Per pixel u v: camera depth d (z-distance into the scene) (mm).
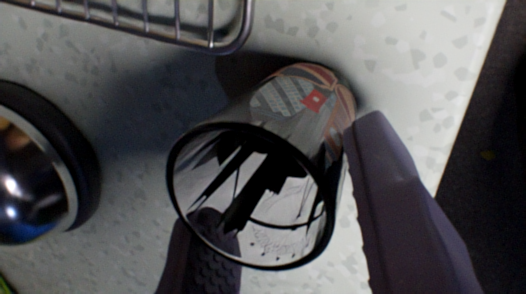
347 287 210
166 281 128
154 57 187
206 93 186
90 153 225
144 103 201
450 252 85
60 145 216
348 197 186
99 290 291
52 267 298
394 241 90
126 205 240
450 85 149
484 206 1018
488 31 138
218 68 178
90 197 230
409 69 151
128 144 217
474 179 995
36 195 209
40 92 221
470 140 956
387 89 157
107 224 254
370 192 104
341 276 208
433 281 79
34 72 216
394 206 97
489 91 894
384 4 144
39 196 210
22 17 202
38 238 227
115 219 249
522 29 821
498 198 996
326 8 151
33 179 207
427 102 155
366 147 116
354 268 203
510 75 866
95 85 206
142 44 186
